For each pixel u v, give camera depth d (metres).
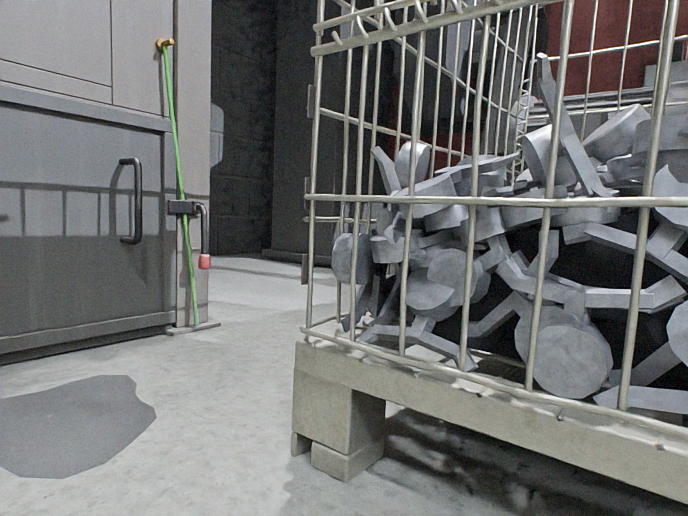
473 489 0.402
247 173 2.377
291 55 2.027
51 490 0.375
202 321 0.900
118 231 0.751
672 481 0.242
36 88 0.650
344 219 0.450
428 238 0.381
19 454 0.423
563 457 0.275
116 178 0.740
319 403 0.412
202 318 0.899
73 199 0.692
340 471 0.401
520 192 0.359
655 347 0.306
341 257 0.394
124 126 0.742
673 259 0.273
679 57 1.501
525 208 0.318
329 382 0.403
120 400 0.546
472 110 1.779
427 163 0.445
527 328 0.311
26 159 0.639
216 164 2.216
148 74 0.775
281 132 2.094
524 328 0.312
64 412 0.504
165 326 0.838
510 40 1.547
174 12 0.799
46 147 0.657
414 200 0.318
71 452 0.429
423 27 0.311
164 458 0.429
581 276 0.331
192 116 0.836
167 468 0.413
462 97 1.693
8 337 0.636
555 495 0.399
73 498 0.366
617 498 0.400
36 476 0.393
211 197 2.214
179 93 0.811
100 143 0.715
